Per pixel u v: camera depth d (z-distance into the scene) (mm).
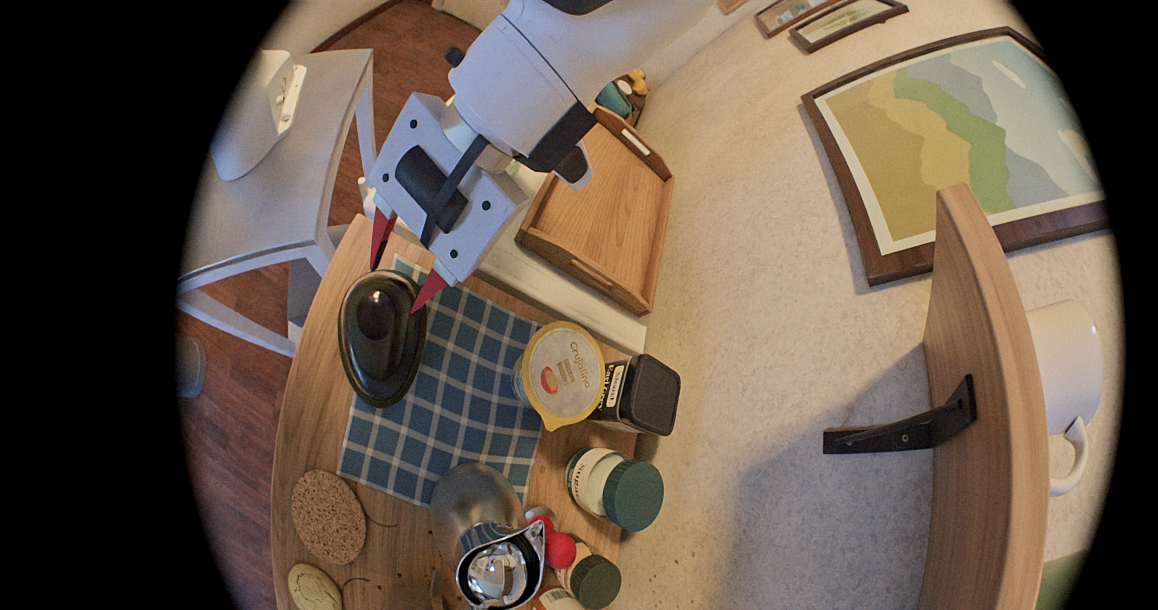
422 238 146
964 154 148
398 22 548
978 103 112
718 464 336
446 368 259
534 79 99
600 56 106
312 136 124
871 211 258
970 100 123
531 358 235
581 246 428
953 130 157
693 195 601
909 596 118
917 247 197
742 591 243
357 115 237
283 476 94
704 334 434
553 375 248
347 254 177
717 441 350
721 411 362
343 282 175
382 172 113
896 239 226
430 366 246
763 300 367
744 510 286
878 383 219
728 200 497
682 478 370
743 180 481
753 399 331
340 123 156
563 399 252
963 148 148
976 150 132
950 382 109
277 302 370
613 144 512
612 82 940
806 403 276
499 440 292
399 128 102
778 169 417
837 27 358
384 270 202
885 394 210
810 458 252
